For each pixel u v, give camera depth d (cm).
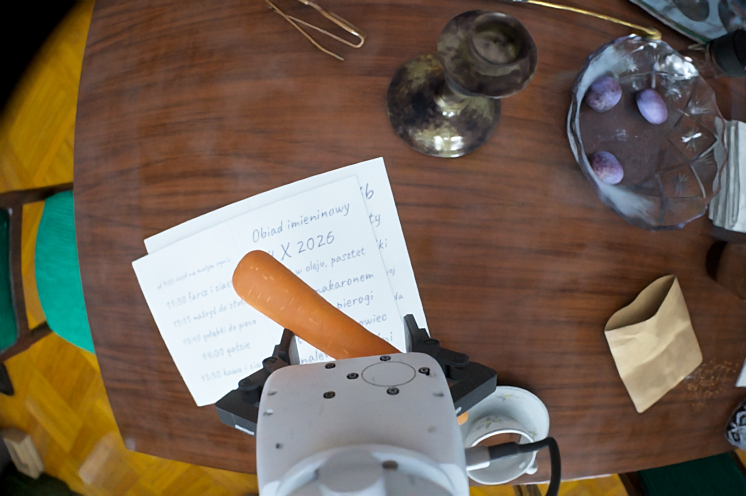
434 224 41.9
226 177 38.9
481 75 19.0
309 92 36.4
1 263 53.8
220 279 42.5
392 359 22.7
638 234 43.1
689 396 52.3
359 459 11.3
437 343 25.8
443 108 32.6
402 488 12.3
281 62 35.0
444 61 18.5
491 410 49.4
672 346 48.5
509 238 42.8
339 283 43.4
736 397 53.7
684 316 45.5
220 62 34.2
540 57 35.8
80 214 38.4
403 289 44.1
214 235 40.8
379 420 17.2
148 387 47.3
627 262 44.2
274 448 15.8
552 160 39.9
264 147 38.1
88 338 73.7
